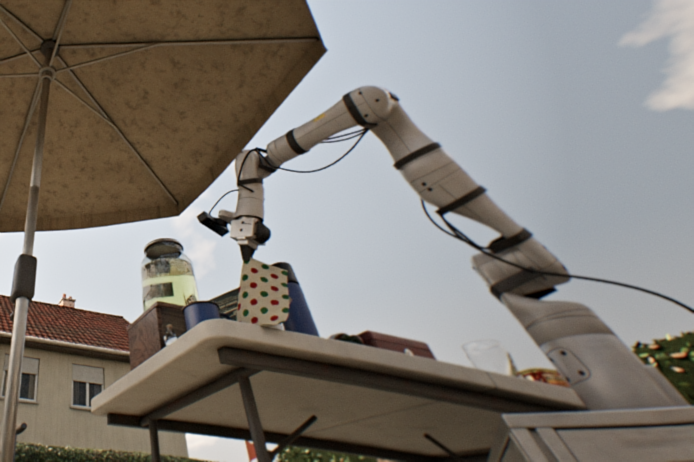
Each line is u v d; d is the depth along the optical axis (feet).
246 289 3.375
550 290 2.689
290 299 3.309
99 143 8.427
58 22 6.993
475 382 3.199
